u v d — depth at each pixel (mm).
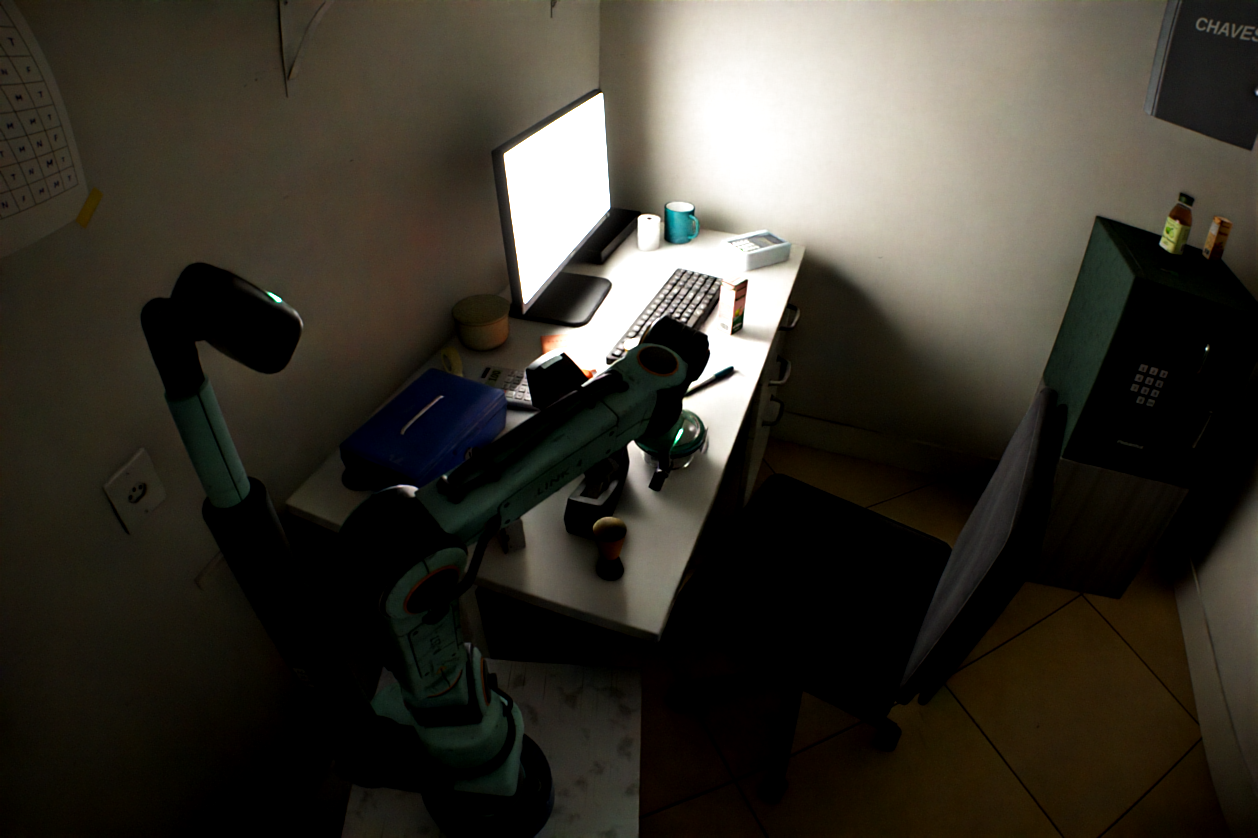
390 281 1194
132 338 682
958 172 1669
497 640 1675
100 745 658
